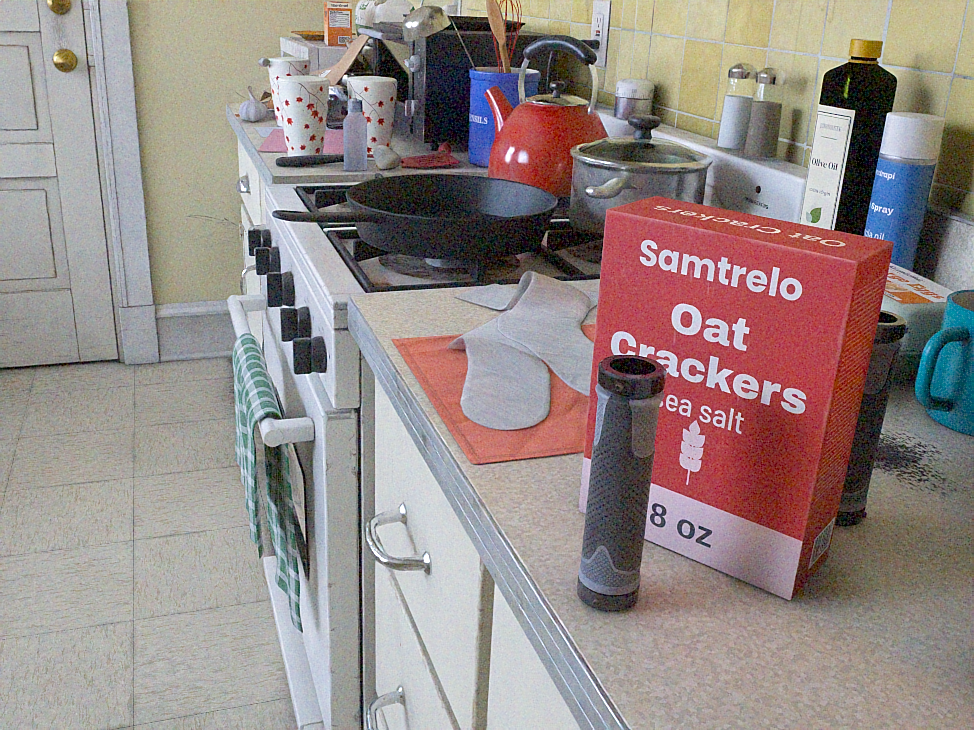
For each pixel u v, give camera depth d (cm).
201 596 198.1
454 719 80.7
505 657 64.1
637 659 46.2
